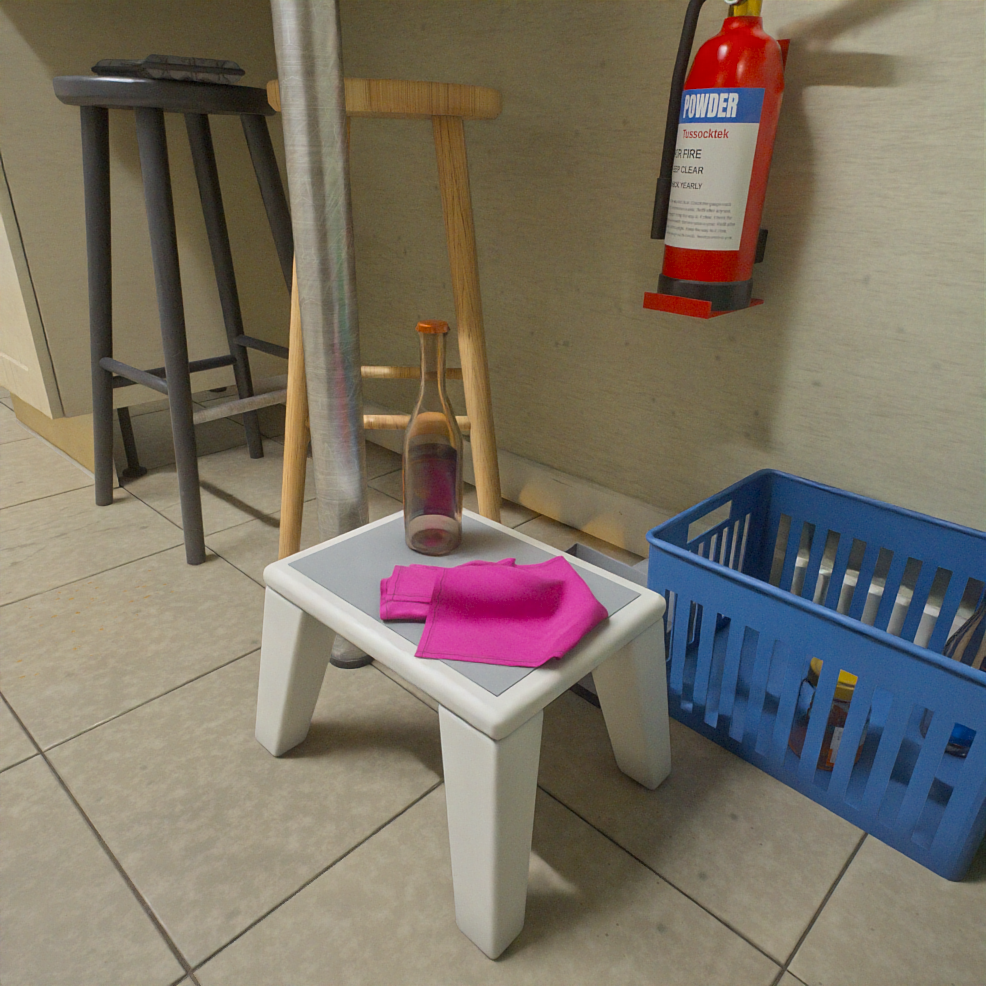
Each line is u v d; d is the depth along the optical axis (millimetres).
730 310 898
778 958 622
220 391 1957
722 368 1040
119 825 725
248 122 1105
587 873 686
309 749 816
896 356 886
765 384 1004
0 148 1134
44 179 1183
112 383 1267
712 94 813
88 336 1293
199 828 722
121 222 1278
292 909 649
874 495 948
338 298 757
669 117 894
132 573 1137
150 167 1012
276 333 1546
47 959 611
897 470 921
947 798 775
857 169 860
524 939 629
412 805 752
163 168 1020
